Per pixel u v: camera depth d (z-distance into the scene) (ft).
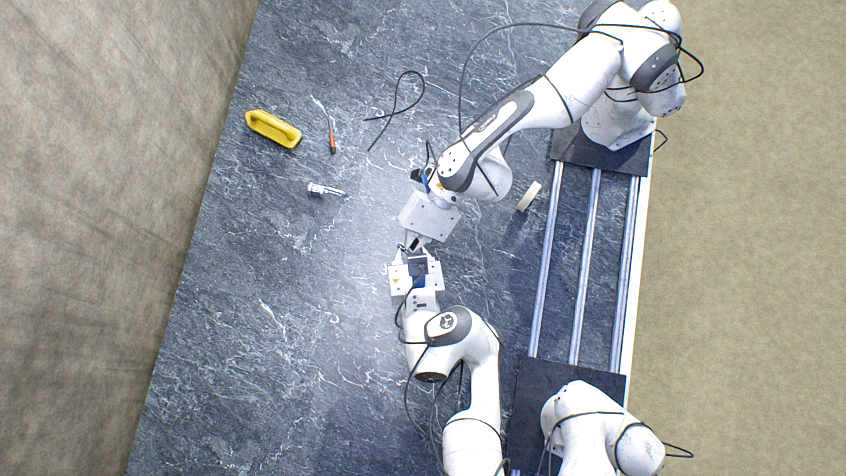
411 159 6.031
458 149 4.154
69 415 4.738
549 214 5.903
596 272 5.861
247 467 5.303
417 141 6.078
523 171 6.061
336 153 6.007
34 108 3.661
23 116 3.579
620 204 6.032
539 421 5.431
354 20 6.353
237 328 5.571
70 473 4.925
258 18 6.303
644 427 4.306
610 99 5.475
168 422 5.356
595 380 5.539
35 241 3.912
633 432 4.226
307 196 5.891
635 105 5.391
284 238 5.785
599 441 4.084
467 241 5.868
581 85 3.880
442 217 4.785
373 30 6.337
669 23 4.115
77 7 3.884
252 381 5.471
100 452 5.380
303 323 5.611
